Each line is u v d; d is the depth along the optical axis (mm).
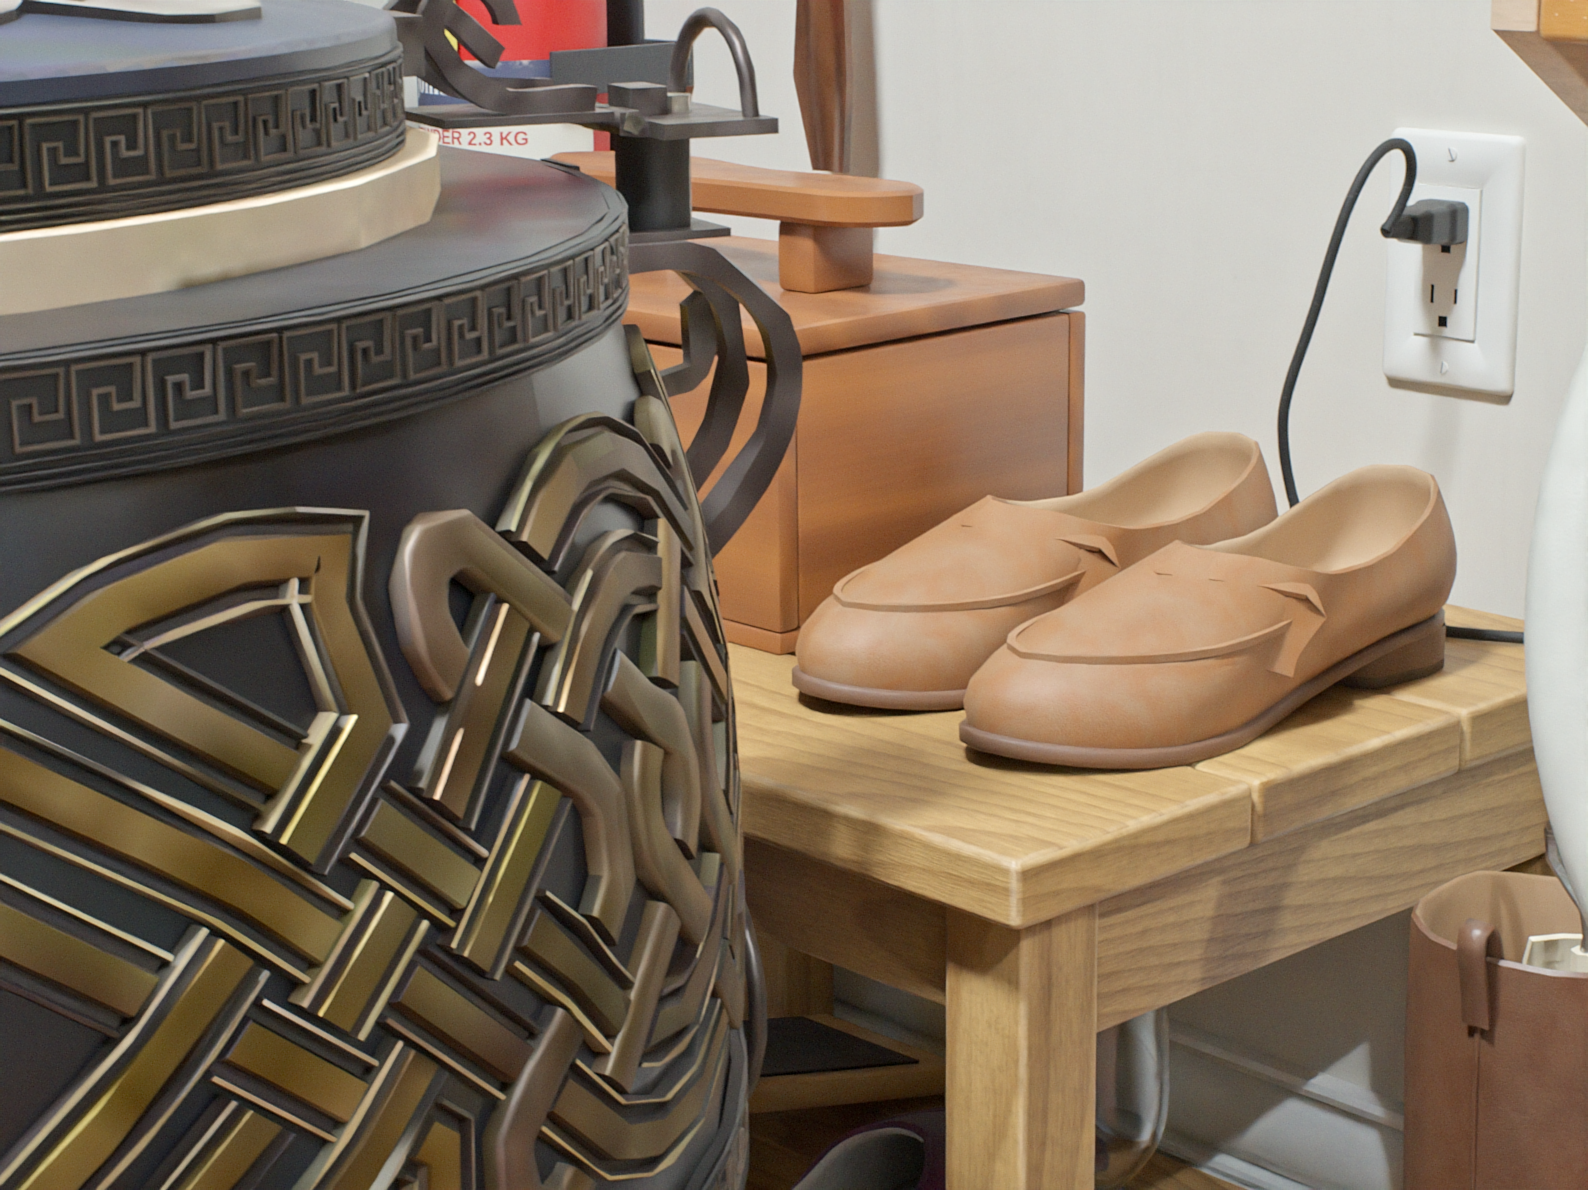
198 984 639
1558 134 1305
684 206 972
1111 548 1252
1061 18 1505
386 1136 681
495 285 726
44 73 678
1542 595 868
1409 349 1377
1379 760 1160
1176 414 1495
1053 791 1101
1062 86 1512
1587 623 861
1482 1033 989
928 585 1209
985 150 1559
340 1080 668
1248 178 1435
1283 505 1454
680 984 793
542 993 728
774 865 1158
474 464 724
